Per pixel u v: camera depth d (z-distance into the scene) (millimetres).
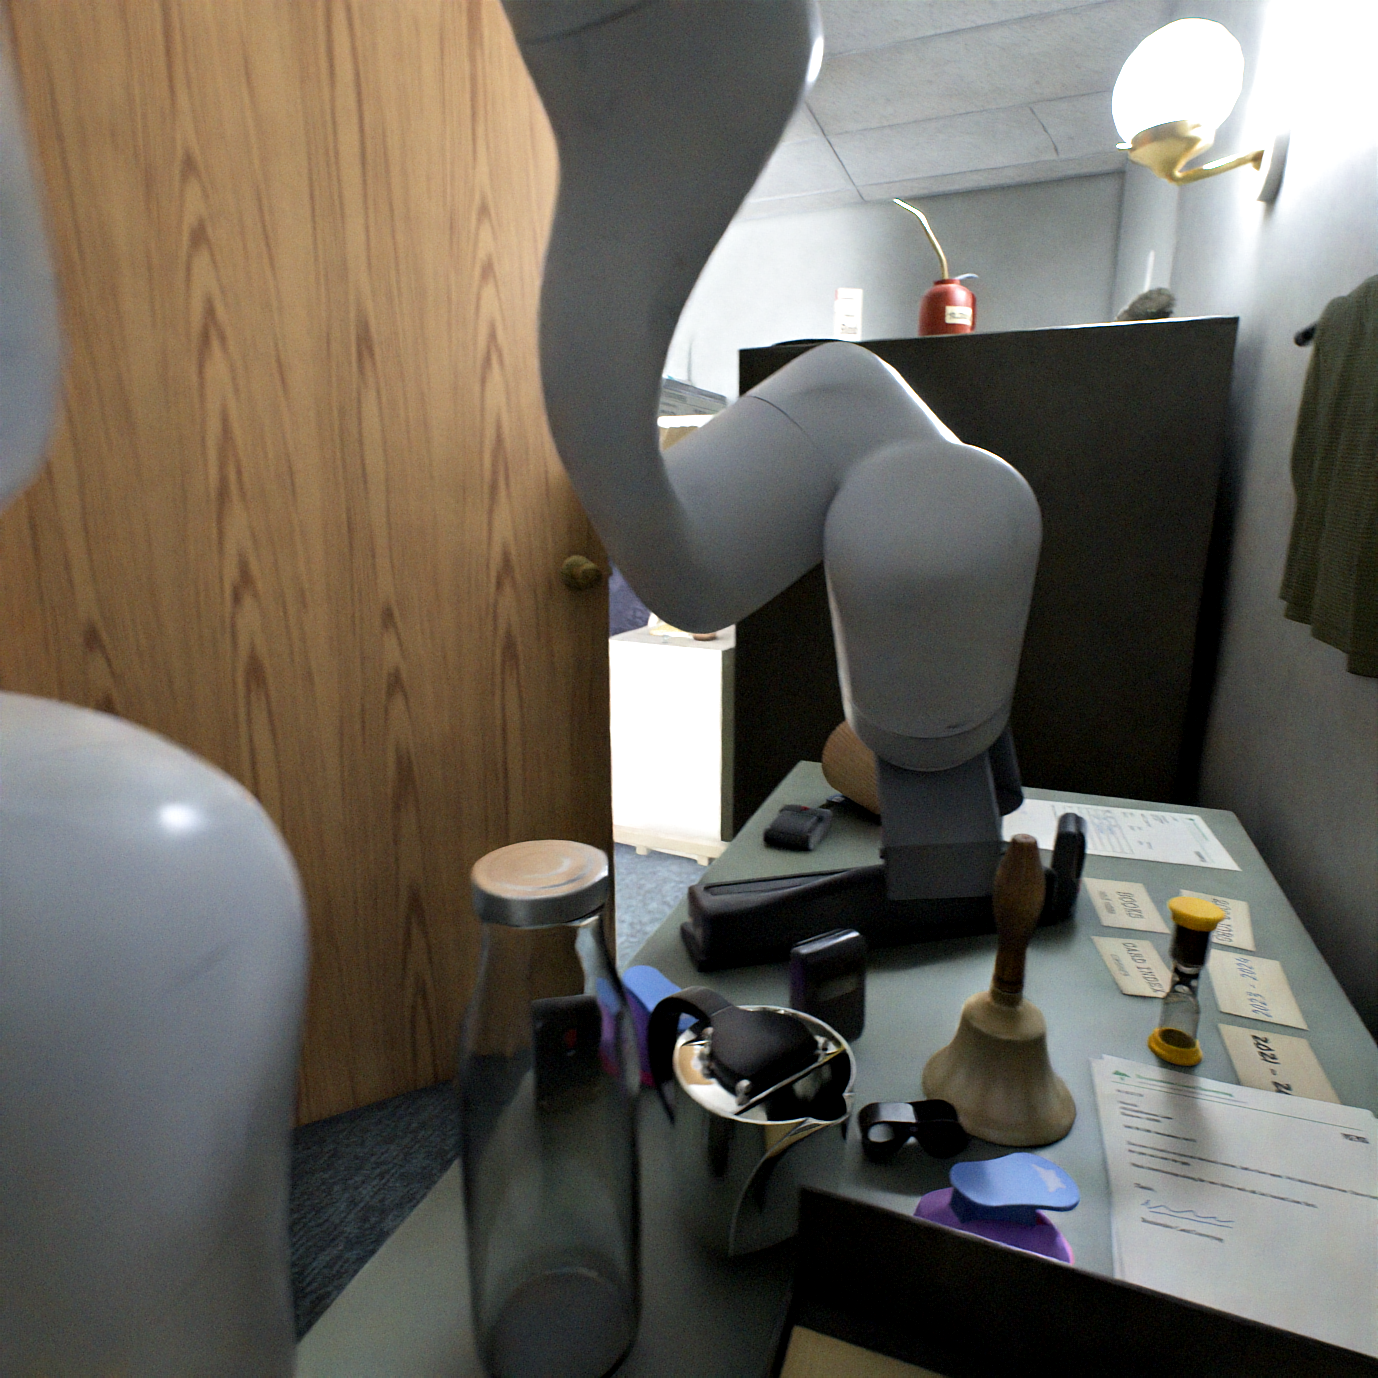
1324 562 534
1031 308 3872
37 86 1057
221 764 1303
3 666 1154
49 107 1066
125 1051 101
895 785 392
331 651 1345
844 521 293
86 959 97
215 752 1295
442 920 1520
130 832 107
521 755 1529
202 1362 124
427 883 1493
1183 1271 370
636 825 2543
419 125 1259
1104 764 1234
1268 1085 486
